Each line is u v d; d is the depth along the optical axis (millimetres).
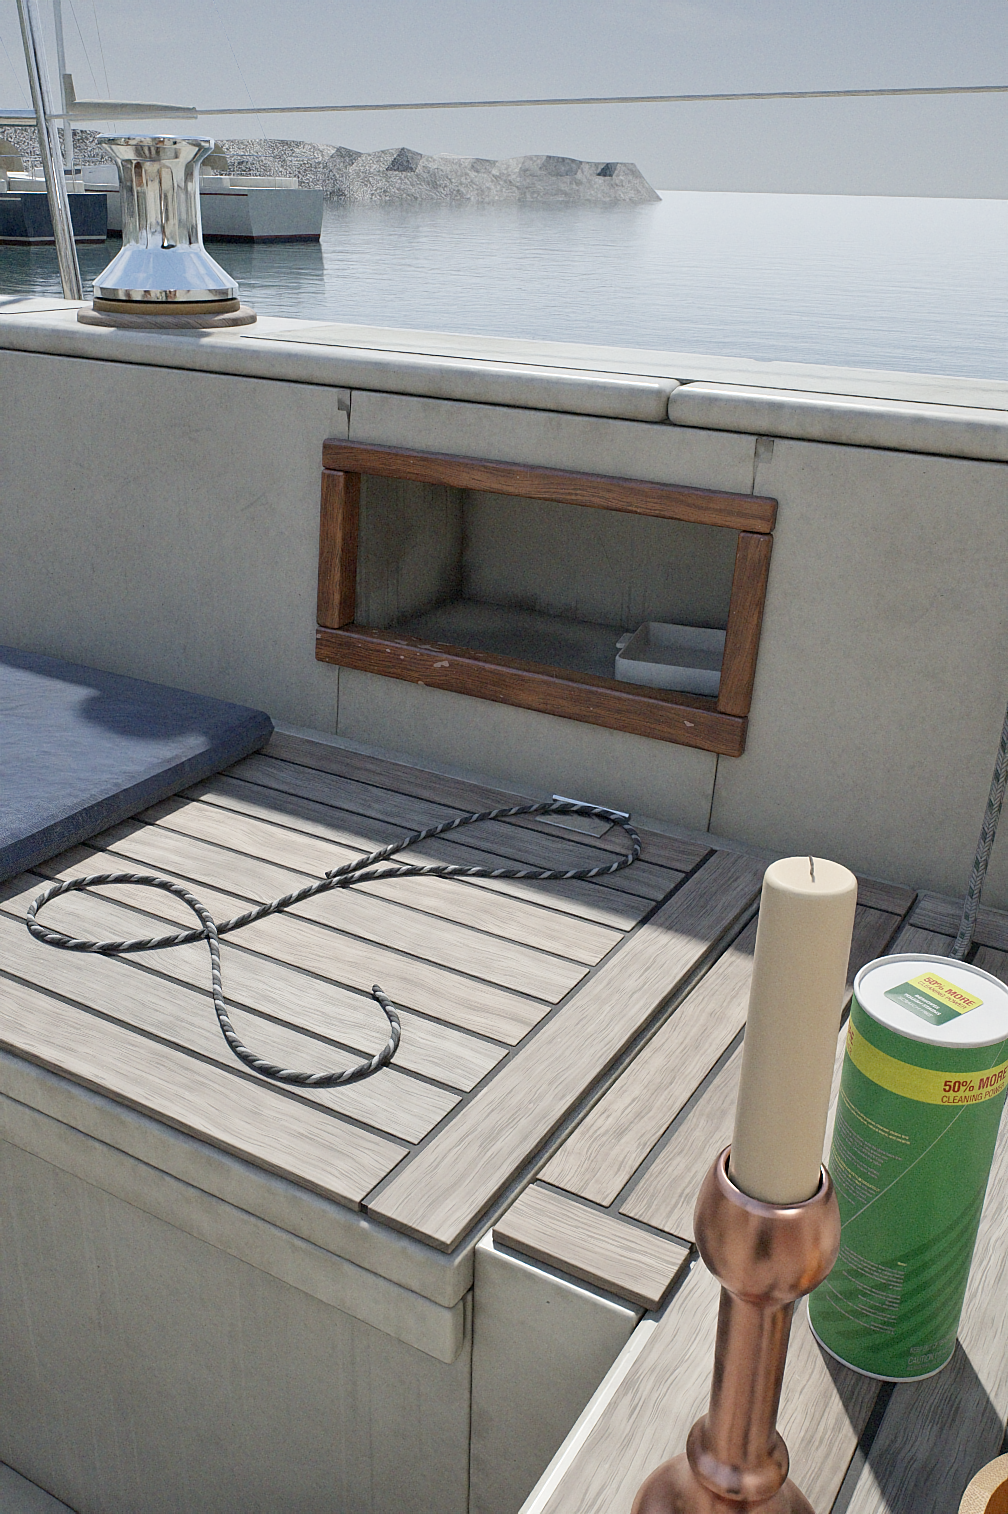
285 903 964
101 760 1091
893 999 553
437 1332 680
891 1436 566
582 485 1084
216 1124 742
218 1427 848
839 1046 823
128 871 1008
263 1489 845
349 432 1198
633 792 1135
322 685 1278
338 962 898
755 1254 435
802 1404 580
